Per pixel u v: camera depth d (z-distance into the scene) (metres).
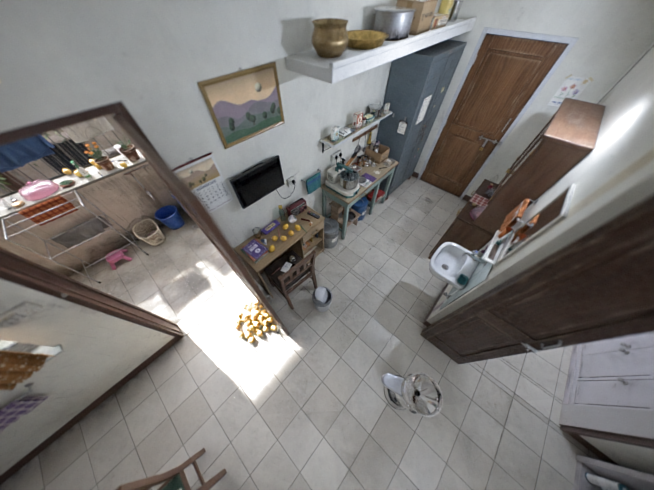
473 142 3.076
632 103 1.278
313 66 1.342
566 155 1.431
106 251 2.953
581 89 2.149
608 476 1.592
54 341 1.372
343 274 2.792
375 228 3.276
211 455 1.765
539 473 1.702
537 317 1.209
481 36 2.389
